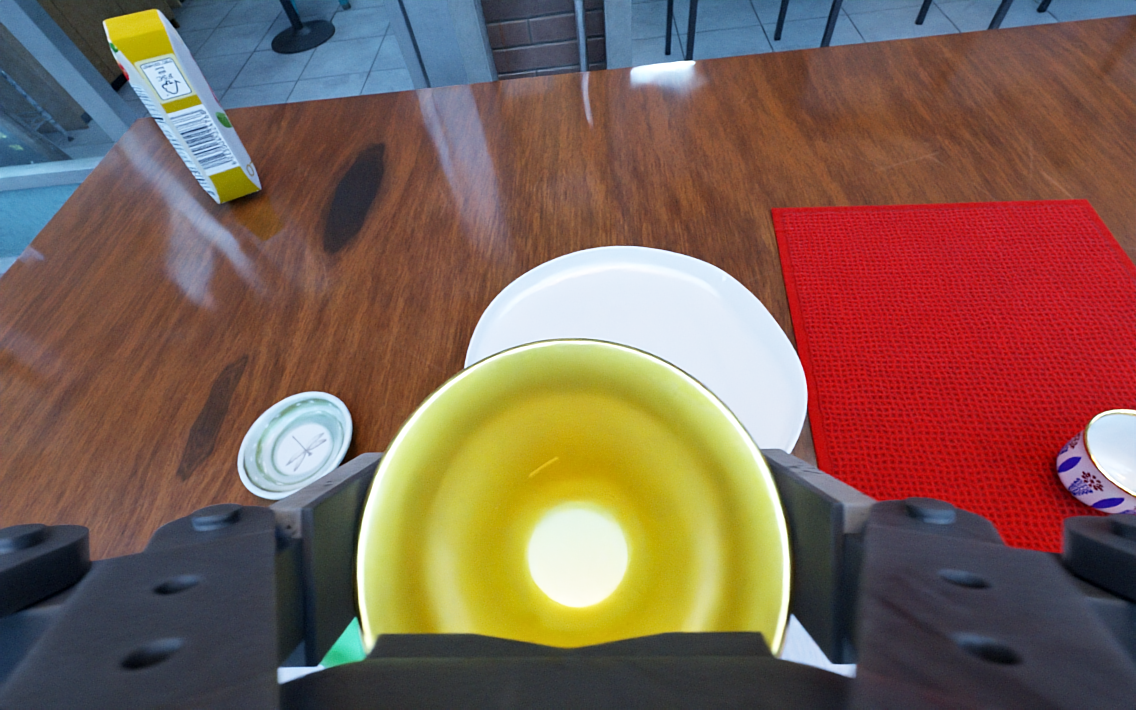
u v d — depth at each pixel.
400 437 0.088
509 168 0.638
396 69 2.635
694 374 0.435
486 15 1.189
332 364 0.495
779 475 0.085
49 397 0.513
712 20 2.546
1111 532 0.055
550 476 0.147
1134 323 0.420
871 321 0.450
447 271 0.549
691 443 0.094
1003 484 0.362
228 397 0.487
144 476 0.449
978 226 0.496
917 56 0.673
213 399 0.488
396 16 1.276
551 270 0.498
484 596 0.122
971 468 0.370
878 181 0.551
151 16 0.523
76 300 0.591
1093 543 0.053
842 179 0.559
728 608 0.083
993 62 0.647
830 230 0.515
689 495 0.106
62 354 0.545
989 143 0.564
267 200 0.658
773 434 0.389
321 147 0.714
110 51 2.785
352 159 0.688
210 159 0.597
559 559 0.146
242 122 0.778
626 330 0.469
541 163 0.636
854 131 0.602
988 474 0.367
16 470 0.468
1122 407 0.383
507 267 0.542
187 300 0.570
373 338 0.508
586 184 0.603
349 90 2.567
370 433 0.447
